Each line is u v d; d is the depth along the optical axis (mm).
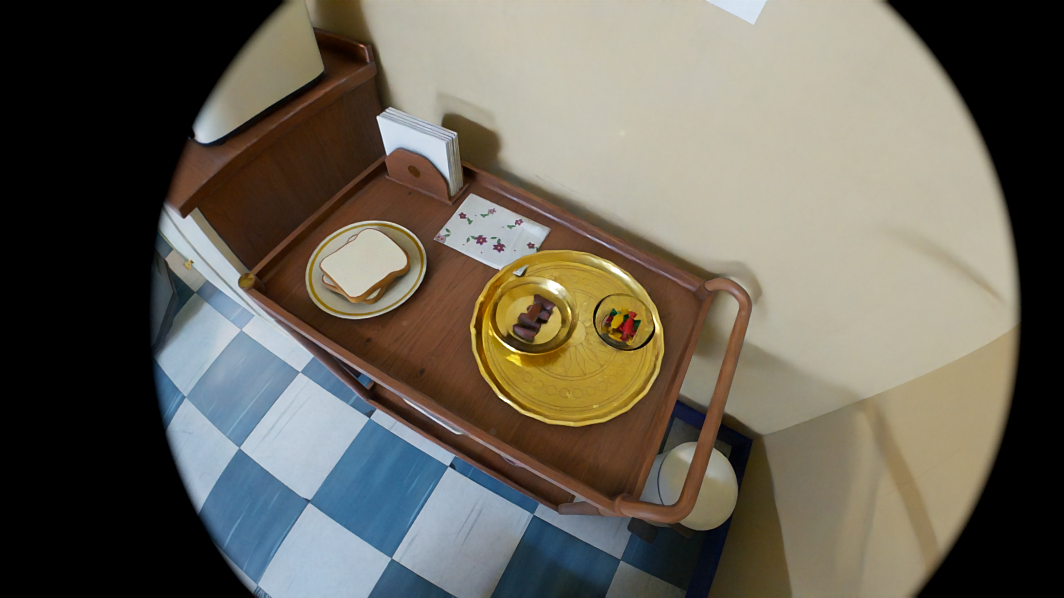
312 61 569
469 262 640
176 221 670
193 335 1142
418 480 1099
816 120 451
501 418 529
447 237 654
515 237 681
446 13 548
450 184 663
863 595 547
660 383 599
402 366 537
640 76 511
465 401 531
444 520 1062
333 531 985
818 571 682
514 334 582
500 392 530
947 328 578
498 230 682
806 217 563
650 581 1080
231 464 996
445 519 1064
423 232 652
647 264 705
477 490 1118
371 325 557
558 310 617
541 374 567
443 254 639
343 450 1094
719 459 968
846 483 744
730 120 504
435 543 1028
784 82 434
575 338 606
